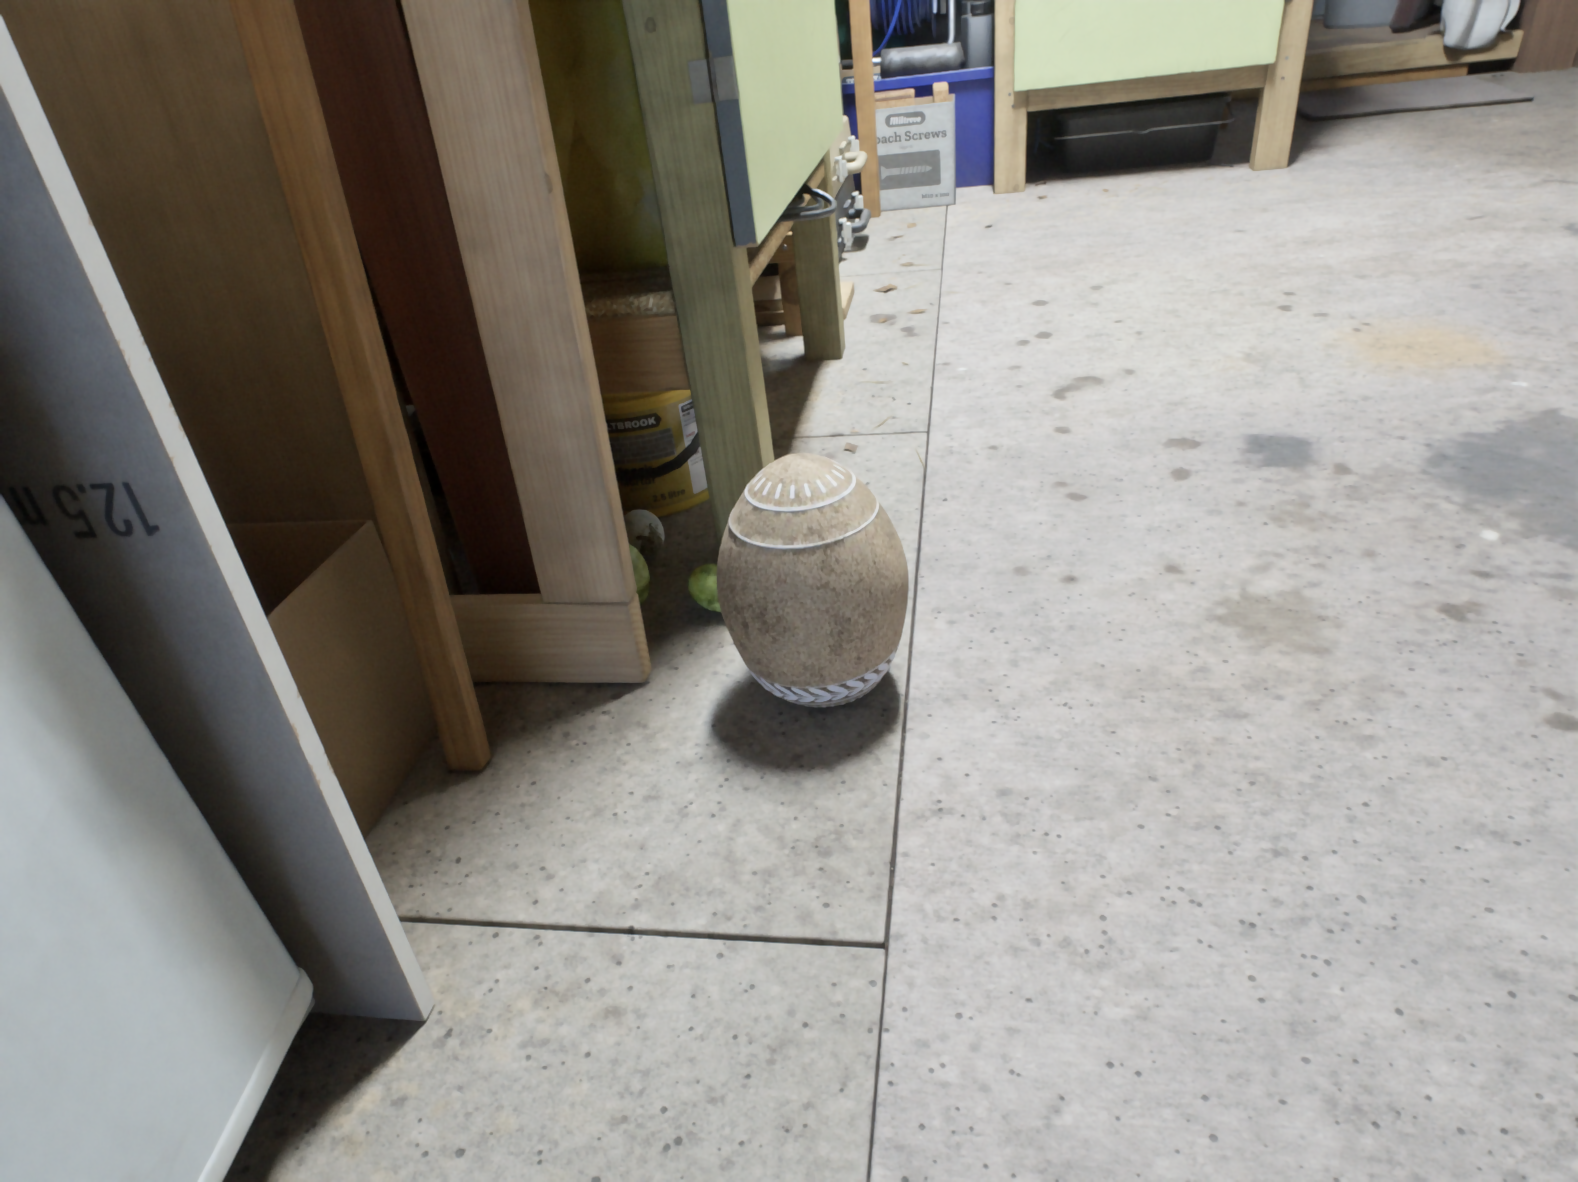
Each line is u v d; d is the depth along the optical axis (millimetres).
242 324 702
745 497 630
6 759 319
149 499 362
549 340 623
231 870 426
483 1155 449
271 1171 454
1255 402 1044
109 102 637
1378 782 575
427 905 580
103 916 353
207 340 713
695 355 764
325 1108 478
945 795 607
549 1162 443
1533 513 800
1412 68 2695
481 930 560
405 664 680
